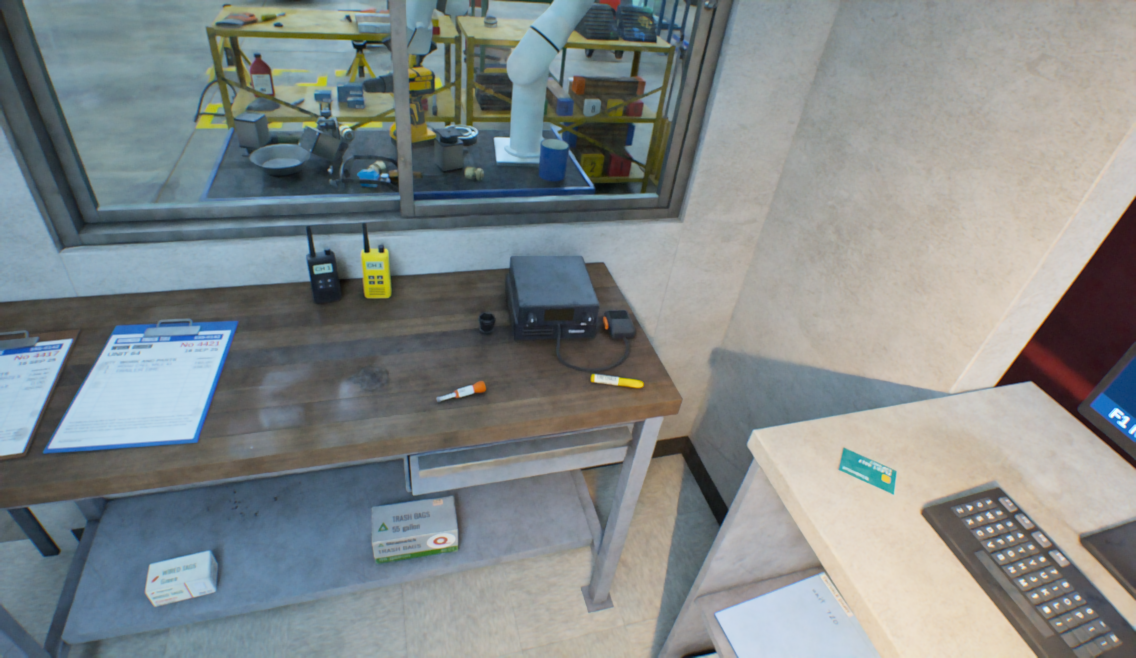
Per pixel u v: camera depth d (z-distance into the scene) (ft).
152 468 3.013
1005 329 3.369
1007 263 3.238
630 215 5.007
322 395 3.544
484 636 5.319
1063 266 3.144
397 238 4.440
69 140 3.628
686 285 5.573
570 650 5.306
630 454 4.384
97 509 5.018
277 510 5.295
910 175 3.803
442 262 4.678
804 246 4.848
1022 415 3.507
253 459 3.147
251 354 3.745
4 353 3.483
